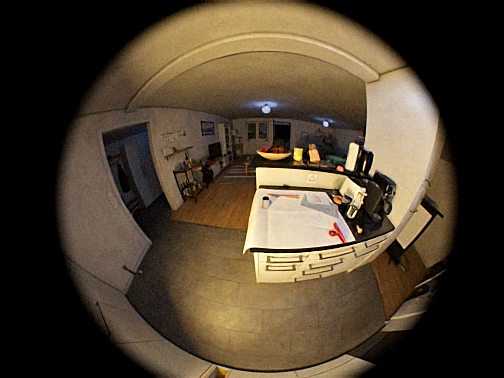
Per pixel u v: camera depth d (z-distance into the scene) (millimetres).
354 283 665
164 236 1382
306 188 839
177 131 1662
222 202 2230
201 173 2829
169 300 565
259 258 510
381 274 515
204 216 1867
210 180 3060
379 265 652
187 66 284
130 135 1100
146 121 767
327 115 2392
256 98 1893
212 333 388
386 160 410
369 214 499
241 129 5466
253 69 656
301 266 570
